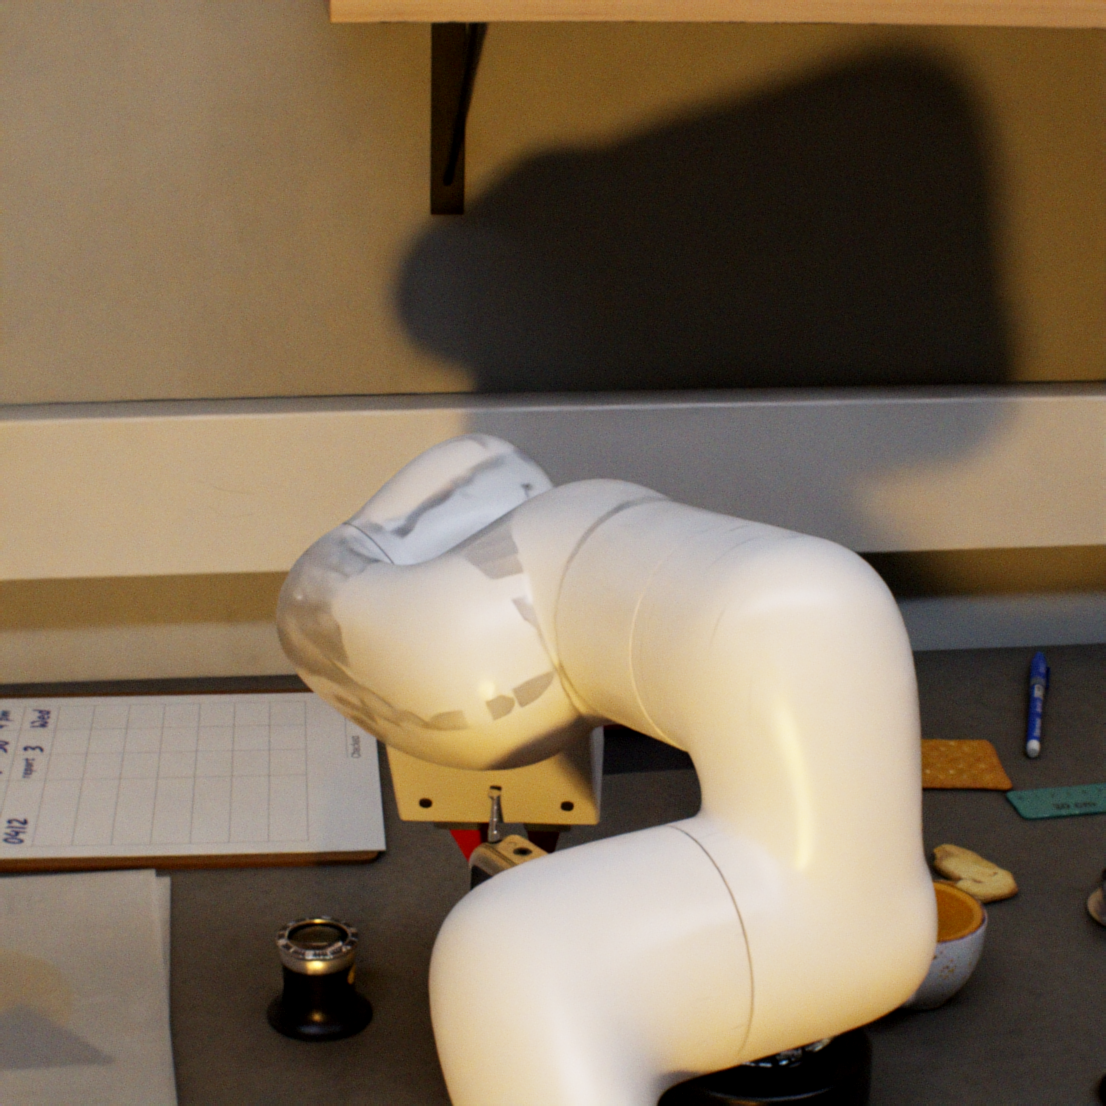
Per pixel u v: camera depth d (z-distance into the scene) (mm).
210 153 1421
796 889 758
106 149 1411
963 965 1154
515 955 722
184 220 1432
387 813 1360
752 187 1474
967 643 1602
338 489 1466
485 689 841
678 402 1481
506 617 844
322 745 1432
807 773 753
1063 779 1416
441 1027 740
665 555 799
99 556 1459
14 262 1426
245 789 1375
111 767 1396
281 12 1398
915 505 1523
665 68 1442
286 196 1436
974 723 1489
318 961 1126
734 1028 749
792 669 750
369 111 1426
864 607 762
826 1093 1039
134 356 1456
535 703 846
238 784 1380
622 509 847
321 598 909
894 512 1522
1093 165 1500
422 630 852
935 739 1455
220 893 1268
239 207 1434
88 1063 1105
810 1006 762
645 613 791
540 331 1487
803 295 1503
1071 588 1599
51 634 1509
